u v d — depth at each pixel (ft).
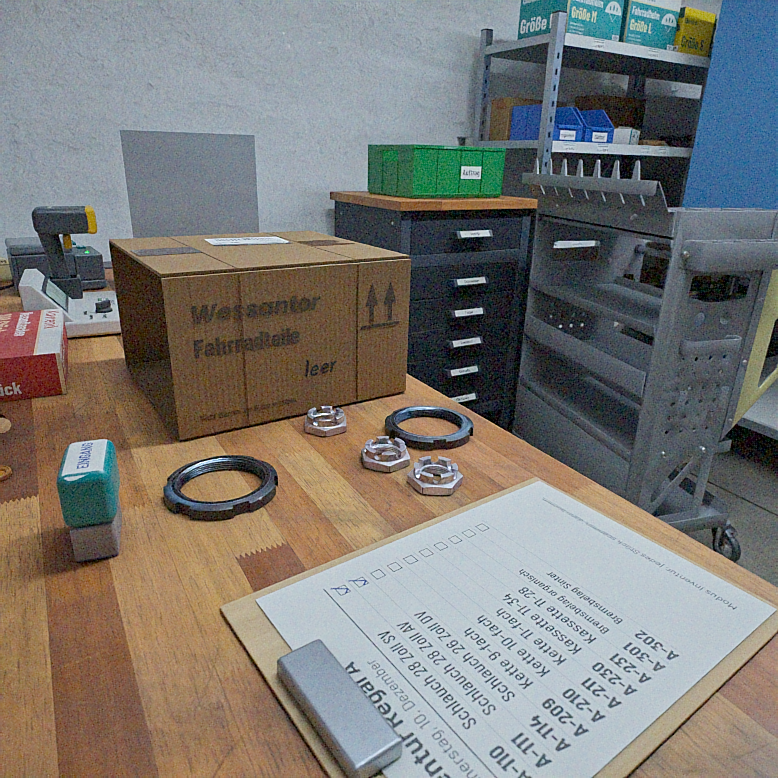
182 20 6.240
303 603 1.319
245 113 6.911
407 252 6.462
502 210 6.930
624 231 5.295
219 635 1.247
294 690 1.076
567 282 6.977
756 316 5.180
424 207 6.291
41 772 0.964
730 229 4.790
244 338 2.071
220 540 1.553
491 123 8.031
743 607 1.348
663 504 6.214
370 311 2.323
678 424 5.390
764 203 7.004
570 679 1.146
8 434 2.091
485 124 7.993
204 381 2.041
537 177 6.057
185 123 6.628
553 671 1.163
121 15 5.978
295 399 2.262
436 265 6.714
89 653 1.194
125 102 6.274
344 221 7.428
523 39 7.052
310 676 1.091
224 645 1.222
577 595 1.370
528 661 1.184
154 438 2.093
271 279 2.057
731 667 1.190
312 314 2.188
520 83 8.621
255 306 2.055
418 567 1.447
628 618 1.305
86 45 5.921
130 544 1.527
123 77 6.189
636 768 0.998
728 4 6.998
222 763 0.986
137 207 3.435
